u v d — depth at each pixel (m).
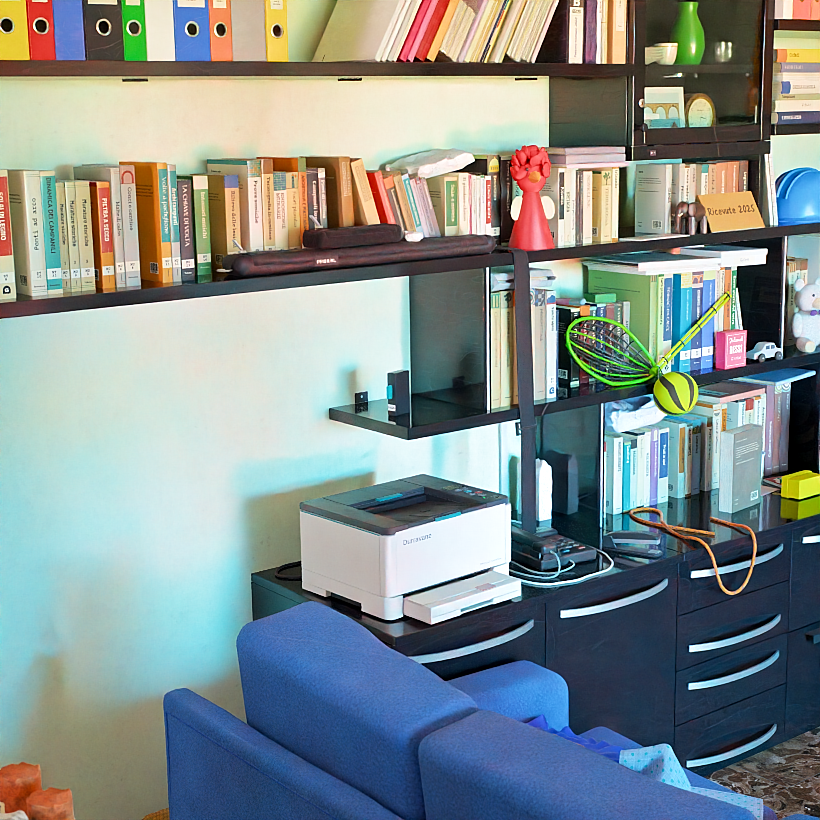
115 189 2.898
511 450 4.027
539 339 3.645
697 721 3.796
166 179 2.968
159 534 3.378
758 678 3.931
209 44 2.940
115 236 2.914
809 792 3.837
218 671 3.536
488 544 3.347
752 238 4.029
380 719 2.296
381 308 3.676
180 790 2.740
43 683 3.251
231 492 3.482
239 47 2.983
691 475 4.155
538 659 3.395
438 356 3.663
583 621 3.470
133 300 2.892
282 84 3.401
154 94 3.204
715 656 3.802
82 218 2.866
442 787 2.184
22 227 2.809
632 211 4.180
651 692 3.664
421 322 3.698
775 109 4.024
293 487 3.592
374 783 2.340
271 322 3.480
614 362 3.899
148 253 3.031
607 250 3.688
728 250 4.024
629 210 4.171
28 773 1.696
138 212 3.041
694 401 3.804
